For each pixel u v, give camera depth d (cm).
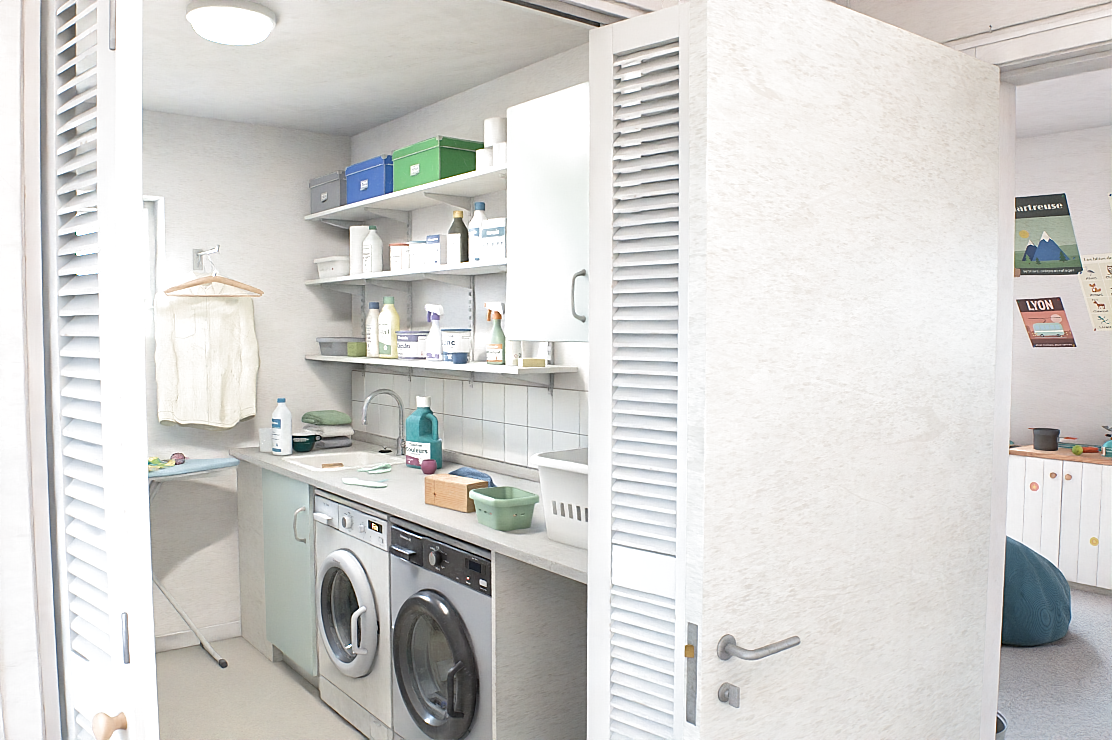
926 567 173.2
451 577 253.8
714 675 137.7
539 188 256.4
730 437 137.2
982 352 182.5
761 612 143.6
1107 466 459.9
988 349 184.0
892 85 159.4
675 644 164.0
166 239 382.7
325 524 326.4
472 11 261.5
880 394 160.8
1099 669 363.0
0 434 108.3
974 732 188.9
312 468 343.6
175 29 273.5
